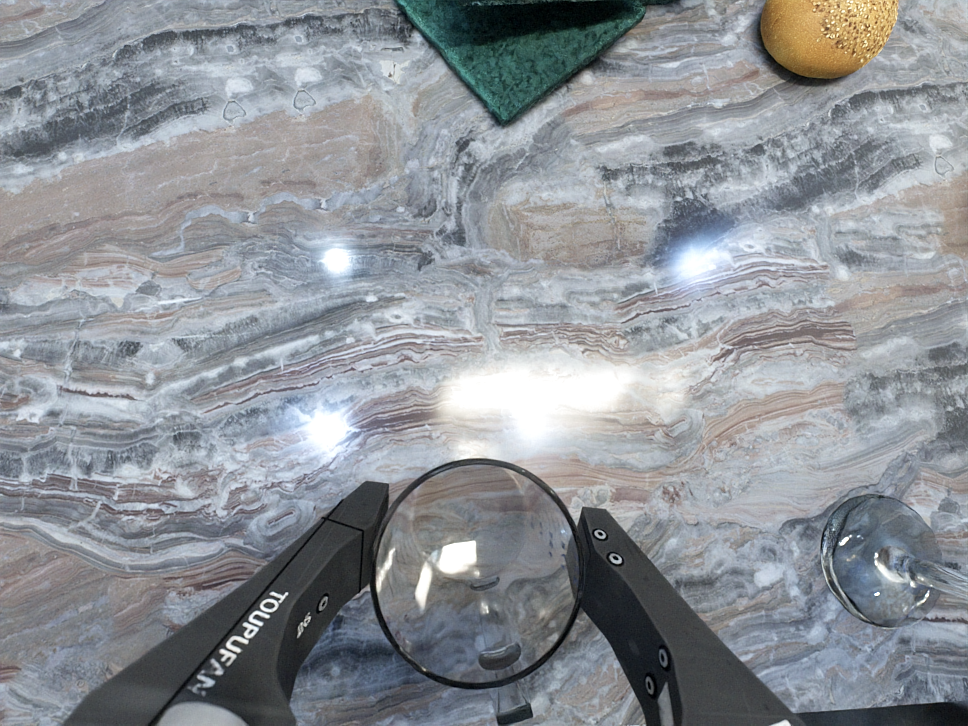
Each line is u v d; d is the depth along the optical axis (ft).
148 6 0.797
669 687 0.316
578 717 0.640
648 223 0.783
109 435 0.667
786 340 0.761
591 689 0.647
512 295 0.745
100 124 0.753
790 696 0.662
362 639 0.640
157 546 0.645
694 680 0.307
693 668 0.315
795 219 0.803
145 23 0.791
